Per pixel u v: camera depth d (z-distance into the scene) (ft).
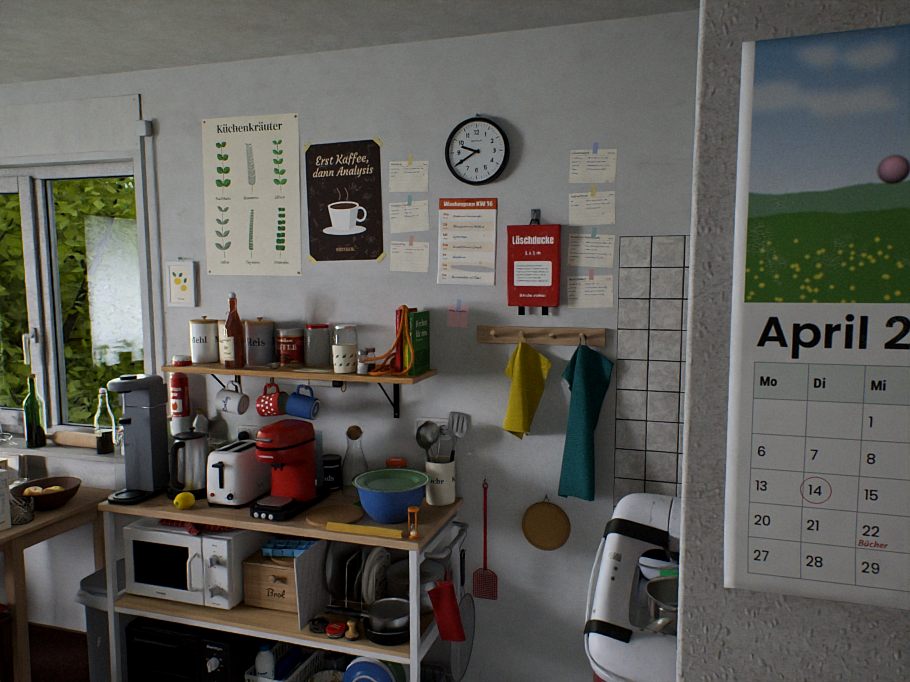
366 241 8.311
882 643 1.761
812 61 1.672
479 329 7.938
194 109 8.859
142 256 9.344
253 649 8.339
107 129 9.270
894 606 1.721
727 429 1.821
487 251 7.863
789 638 1.828
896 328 1.674
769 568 1.807
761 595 1.838
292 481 7.765
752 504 1.821
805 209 1.708
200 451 8.197
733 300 1.778
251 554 8.226
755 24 1.705
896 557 1.728
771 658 1.847
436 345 8.177
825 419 1.741
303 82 8.354
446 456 8.164
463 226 7.920
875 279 1.677
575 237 7.545
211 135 8.816
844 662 1.793
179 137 8.971
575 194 7.498
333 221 8.417
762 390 1.779
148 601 8.192
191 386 9.319
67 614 10.427
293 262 8.646
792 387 1.757
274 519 7.411
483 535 8.242
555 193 7.566
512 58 7.560
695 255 1.801
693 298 1.814
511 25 7.363
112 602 8.183
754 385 1.783
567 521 7.861
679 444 7.436
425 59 7.861
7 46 8.131
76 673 9.641
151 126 9.084
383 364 7.942
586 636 3.253
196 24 7.351
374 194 8.216
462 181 7.771
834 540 1.769
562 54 7.394
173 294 9.194
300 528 7.251
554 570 8.014
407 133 8.017
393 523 7.343
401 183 8.099
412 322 7.622
